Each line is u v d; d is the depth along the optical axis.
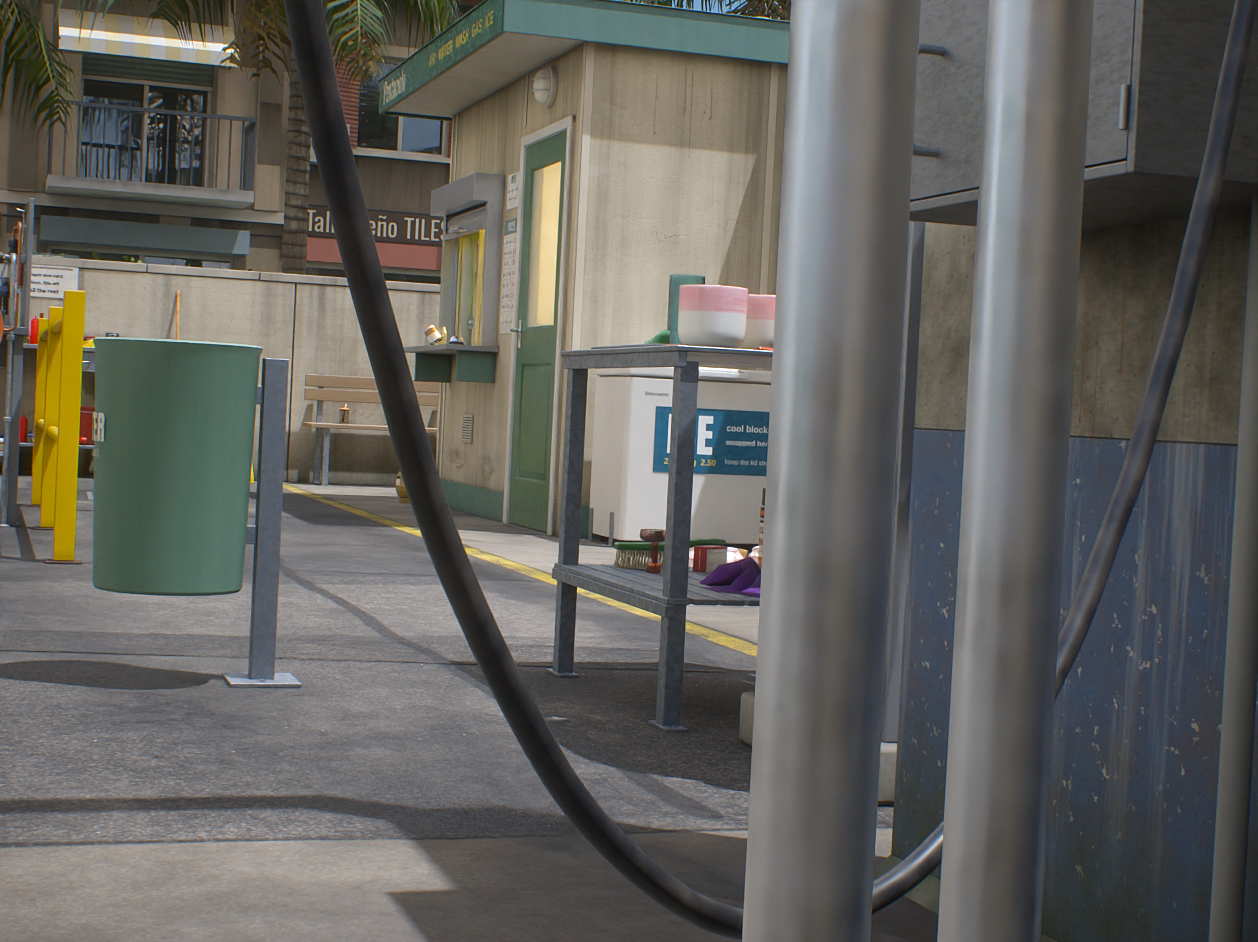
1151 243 2.132
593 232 9.386
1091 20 0.478
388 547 8.248
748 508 9.036
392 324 0.788
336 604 5.862
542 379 9.808
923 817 2.586
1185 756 2.035
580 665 4.724
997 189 0.477
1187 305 1.228
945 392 2.574
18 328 8.331
